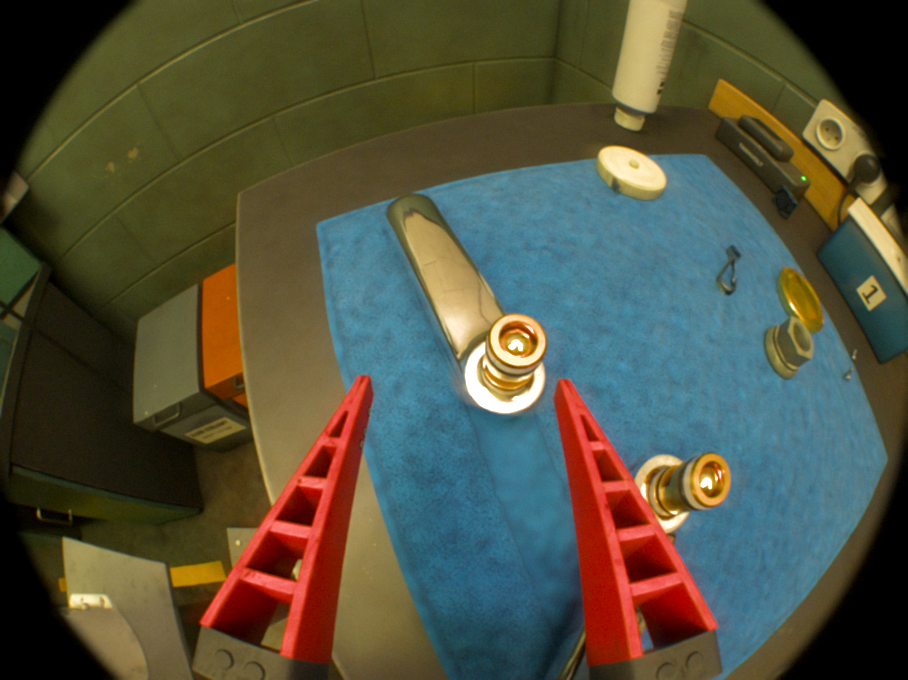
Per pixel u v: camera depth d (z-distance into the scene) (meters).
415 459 0.171
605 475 0.090
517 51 0.657
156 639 0.220
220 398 0.775
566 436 0.105
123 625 0.211
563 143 0.294
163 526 0.882
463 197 0.251
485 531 0.153
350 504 0.092
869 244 0.150
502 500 0.160
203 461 1.003
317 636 0.055
